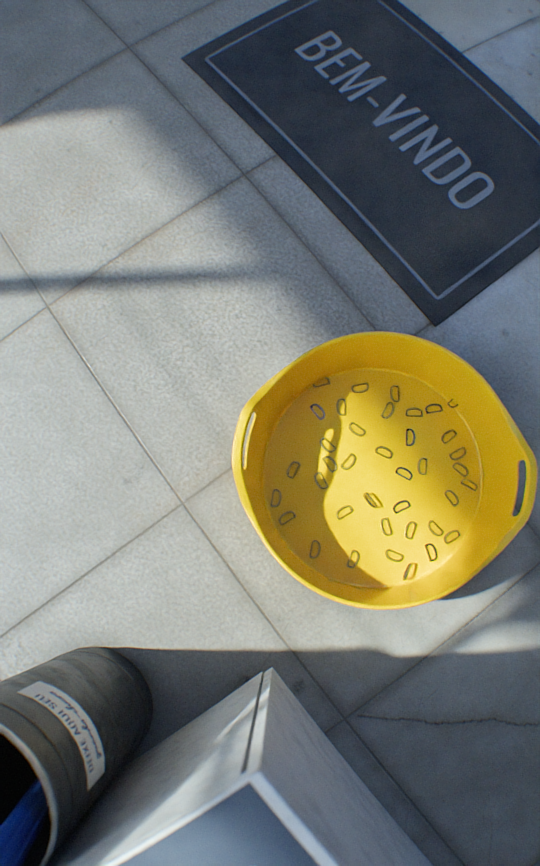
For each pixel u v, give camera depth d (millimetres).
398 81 1215
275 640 1018
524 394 1096
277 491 1060
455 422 1083
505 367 1105
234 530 1051
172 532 1050
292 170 1176
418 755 982
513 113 1204
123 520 1053
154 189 1168
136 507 1057
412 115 1199
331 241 1148
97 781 673
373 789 972
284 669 1009
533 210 1160
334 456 1071
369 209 1156
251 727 632
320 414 1084
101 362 1104
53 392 1093
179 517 1055
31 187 1171
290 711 799
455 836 954
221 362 1104
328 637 1019
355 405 1087
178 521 1053
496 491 1005
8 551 1041
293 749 643
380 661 1012
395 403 1088
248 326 1117
